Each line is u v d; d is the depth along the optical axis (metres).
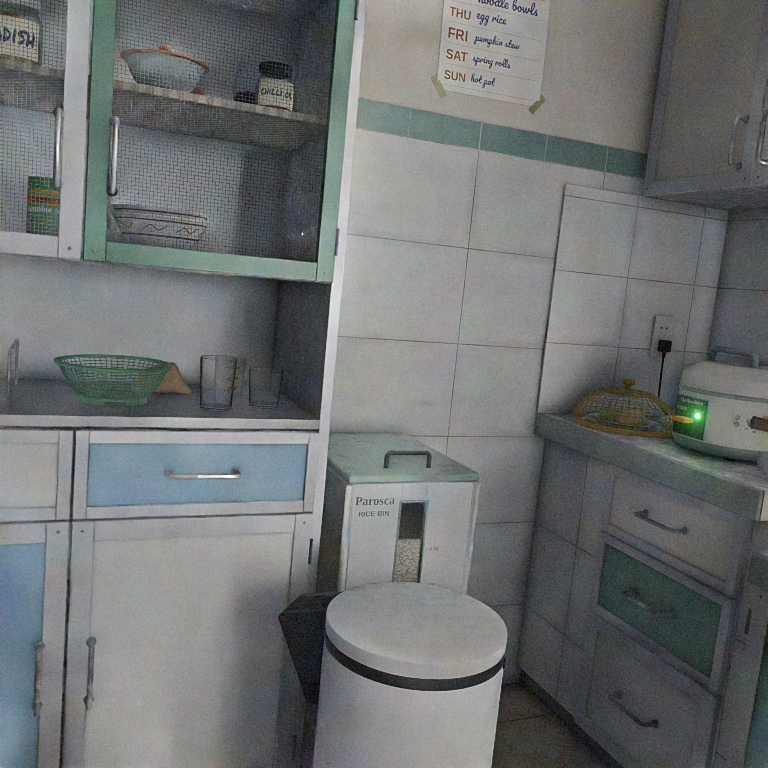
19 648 1.308
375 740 1.153
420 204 1.904
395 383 1.957
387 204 1.871
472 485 1.621
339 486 1.557
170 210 1.357
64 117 1.200
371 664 1.145
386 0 1.793
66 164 1.211
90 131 1.217
